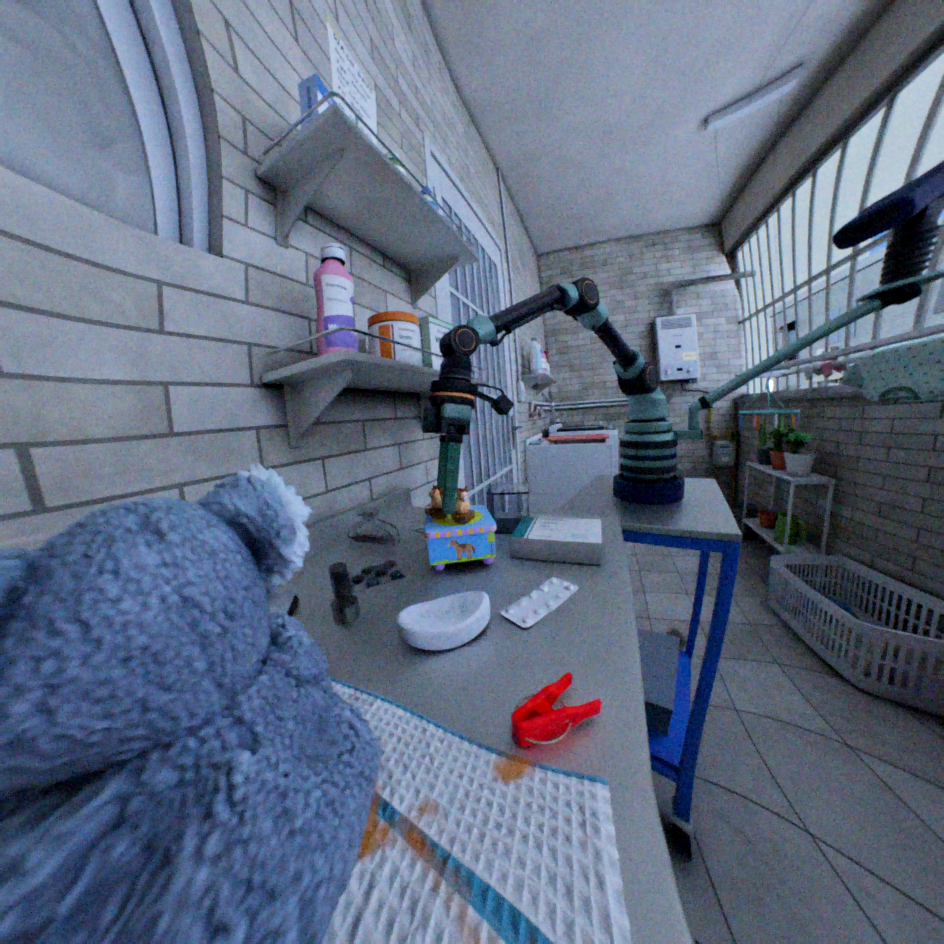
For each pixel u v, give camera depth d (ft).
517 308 1.501
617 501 2.255
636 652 0.729
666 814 1.873
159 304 0.948
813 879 1.653
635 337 8.536
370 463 2.099
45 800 0.248
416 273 2.578
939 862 1.764
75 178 0.928
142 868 0.243
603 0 2.902
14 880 0.221
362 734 0.421
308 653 0.469
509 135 4.610
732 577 1.434
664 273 7.868
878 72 3.370
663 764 1.775
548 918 0.299
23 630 0.230
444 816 0.395
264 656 0.389
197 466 1.099
